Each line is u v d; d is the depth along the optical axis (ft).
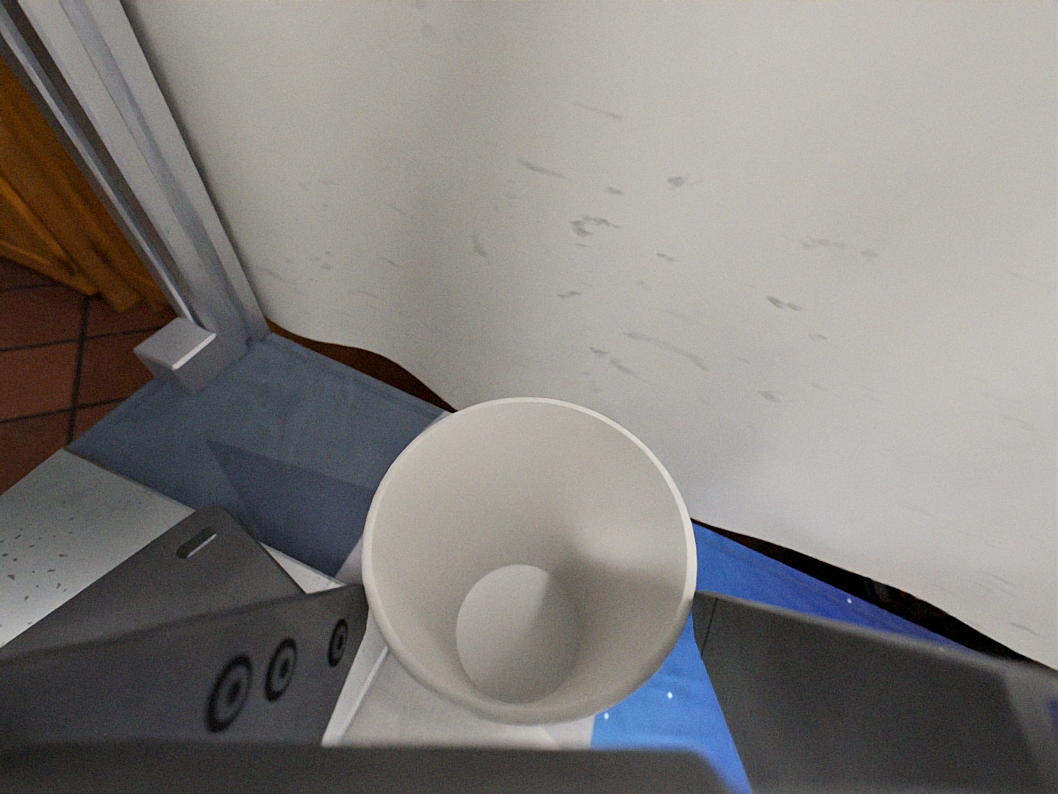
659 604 0.358
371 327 0.906
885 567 0.829
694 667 0.729
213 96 0.583
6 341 3.314
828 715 0.184
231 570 0.618
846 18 0.336
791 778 0.209
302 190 0.672
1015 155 0.344
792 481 0.696
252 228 0.753
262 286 0.880
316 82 0.546
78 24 0.498
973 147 0.354
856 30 0.340
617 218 0.491
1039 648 0.814
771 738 0.226
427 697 0.643
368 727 0.613
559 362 0.706
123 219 0.659
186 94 0.602
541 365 0.718
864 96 0.366
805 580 0.850
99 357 3.370
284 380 0.895
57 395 3.152
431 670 0.295
